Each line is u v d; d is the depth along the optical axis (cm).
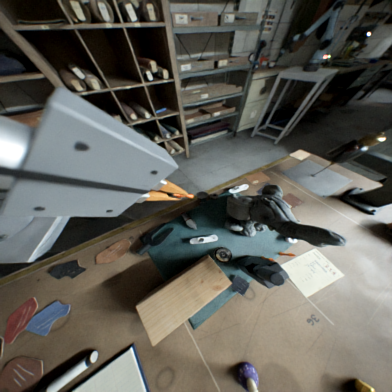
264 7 129.2
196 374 25.7
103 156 8.2
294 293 33.1
